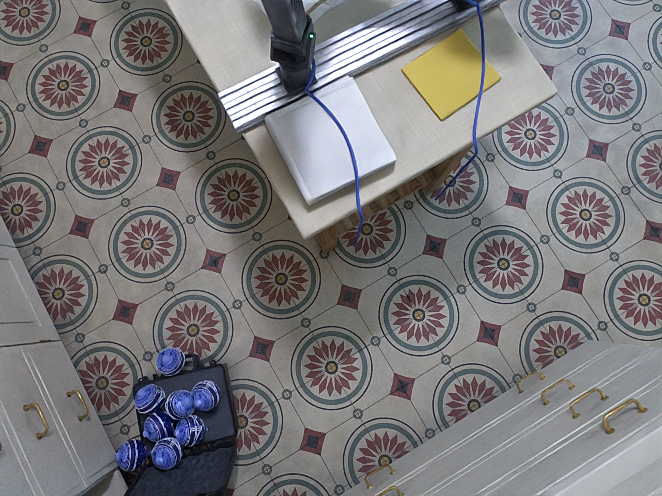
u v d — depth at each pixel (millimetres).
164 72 1882
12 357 1336
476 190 1798
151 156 1829
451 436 1460
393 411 1676
